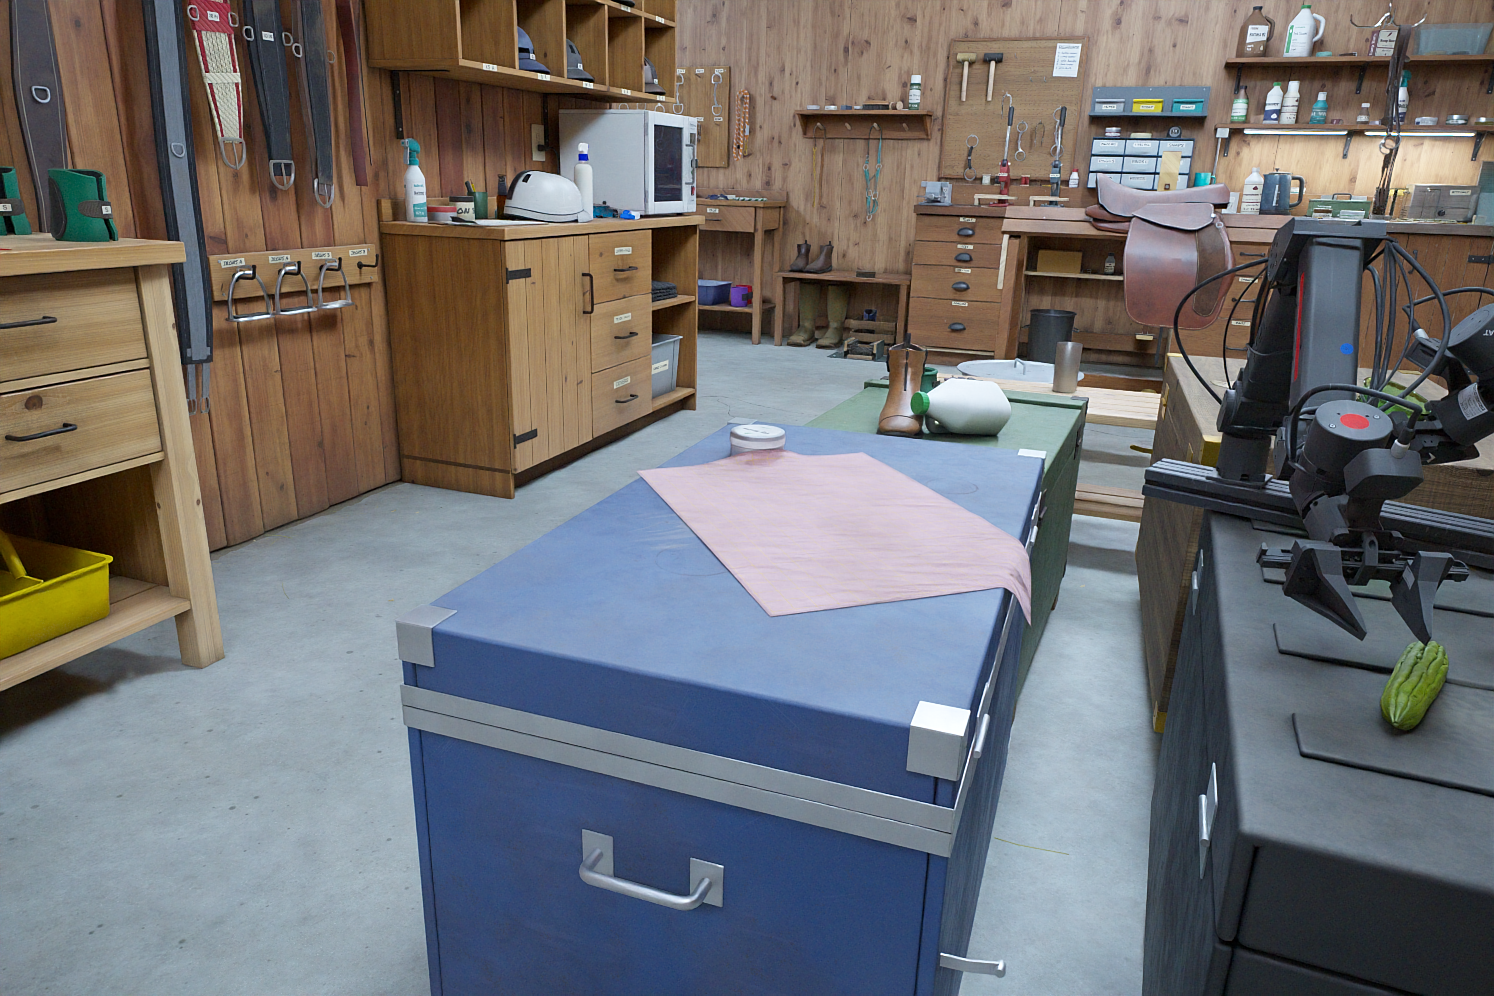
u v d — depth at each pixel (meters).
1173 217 3.506
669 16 4.098
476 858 0.996
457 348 3.175
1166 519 1.991
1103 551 2.950
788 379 5.326
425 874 1.028
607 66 3.656
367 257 3.092
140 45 2.343
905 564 1.113
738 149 6.456
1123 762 1.872
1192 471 1.417
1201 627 1.267
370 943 1.386
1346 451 0.891
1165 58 5.485
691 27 6.395
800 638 0.930
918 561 1.122
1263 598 1.103
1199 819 0.876
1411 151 5.198
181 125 2.390
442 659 0.937
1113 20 5.526
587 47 3.653
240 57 2.598
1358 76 5.191
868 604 1.009
